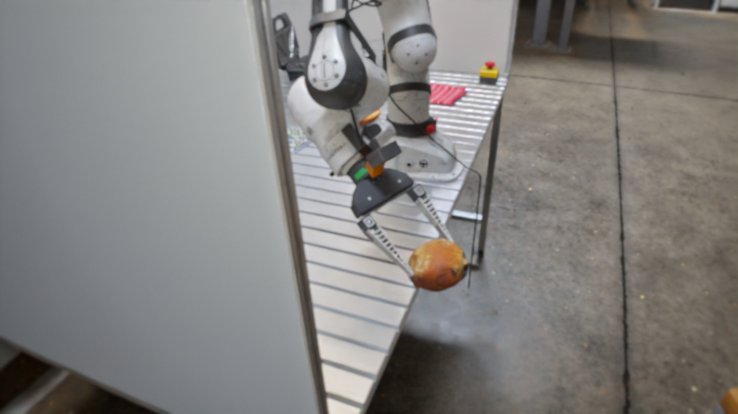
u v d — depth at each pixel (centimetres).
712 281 213.0
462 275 73.0
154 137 35.3
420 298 211.2
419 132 116.0
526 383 171.7
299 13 207.2
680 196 275.4
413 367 179.7
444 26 187.0
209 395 57.0
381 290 85.9
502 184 293.3
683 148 328.6
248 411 55.2
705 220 254.0
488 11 177.7
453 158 120.0
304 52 216.8
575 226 253.4
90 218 45.2
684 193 278.1
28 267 57.5
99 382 72.2
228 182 34.9
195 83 30.9
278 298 40.4
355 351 74.3
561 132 356.3
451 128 146.1
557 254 233.9
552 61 515.2
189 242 40.9
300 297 40.3
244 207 35.7
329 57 67.6
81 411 166.0
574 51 548.4
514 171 306.9
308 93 71.7
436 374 176.6
